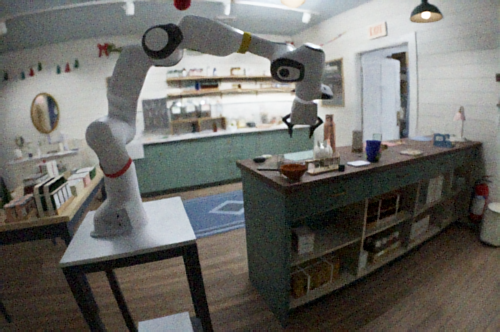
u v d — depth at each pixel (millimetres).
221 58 4208
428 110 2363
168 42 610
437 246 1831
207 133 3865
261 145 4198
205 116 4079
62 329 1204
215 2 2748
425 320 1138
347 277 1512
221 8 2962
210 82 4239
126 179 754
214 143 3885
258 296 1581
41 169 1501
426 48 2194
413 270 1604
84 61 3362
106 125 639
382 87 3490
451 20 1821
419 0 2075
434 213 1961
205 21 652
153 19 3039
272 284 1353
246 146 4108
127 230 763
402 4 2292
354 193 1264
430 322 1113
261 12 3196
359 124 3512
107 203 755
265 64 4537
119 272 1868
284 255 1151
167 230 774
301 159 1469
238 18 3399
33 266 1847
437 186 1759
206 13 3091
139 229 785
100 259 619
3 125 3023
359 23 2996
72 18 2394
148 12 2769
